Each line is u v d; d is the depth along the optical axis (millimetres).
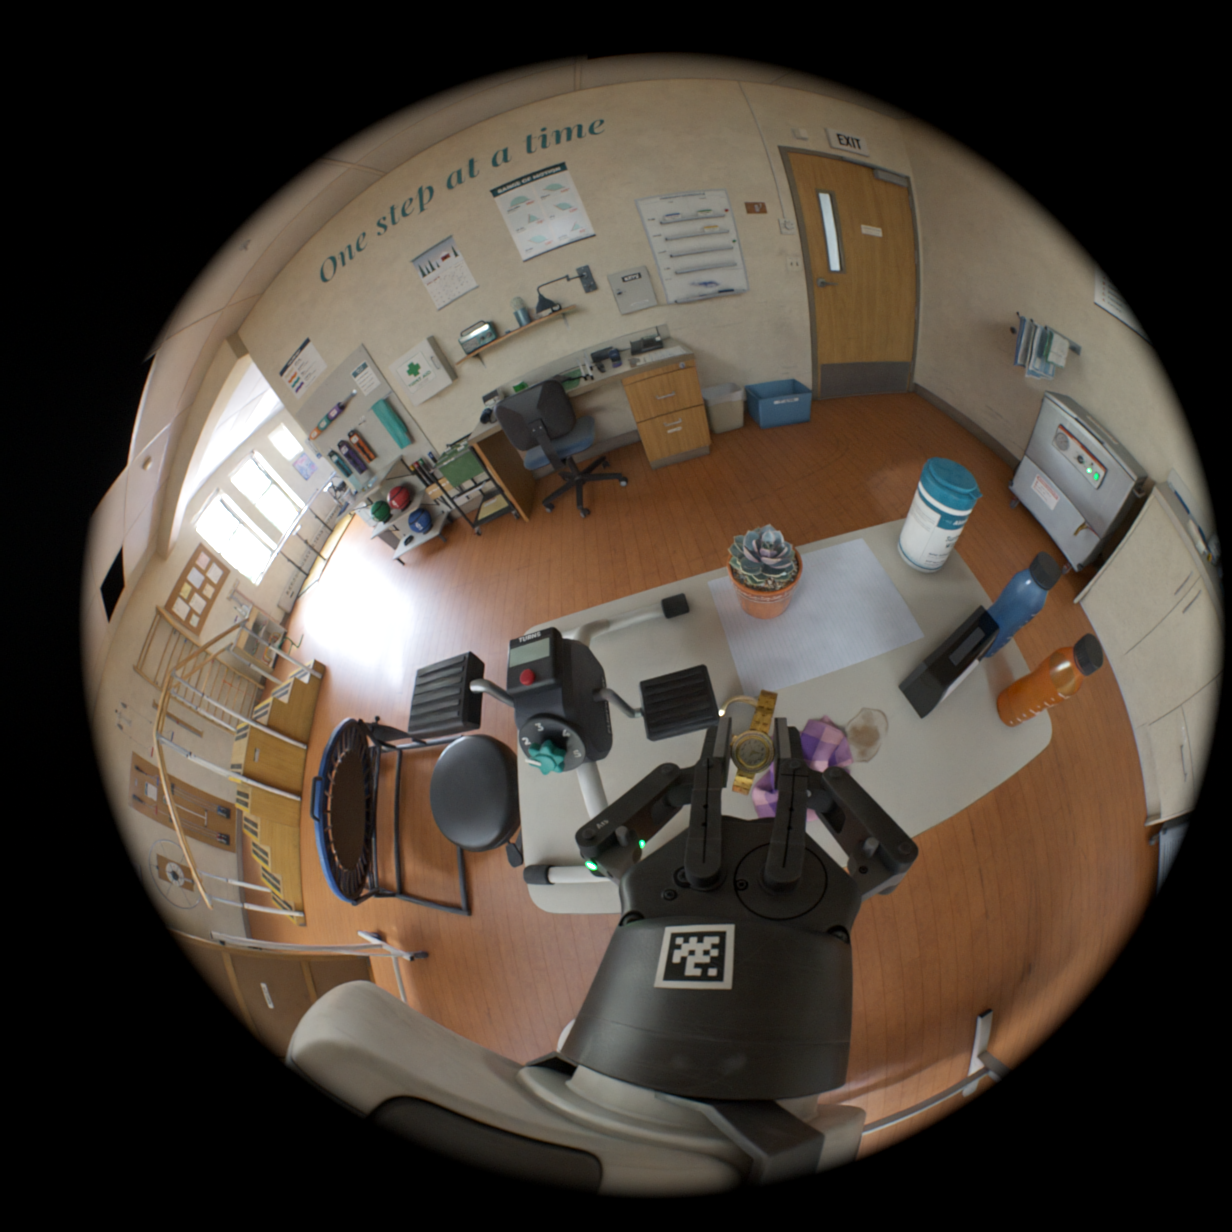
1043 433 754
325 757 717
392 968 803
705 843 98
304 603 3384
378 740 1381
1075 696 685
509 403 1382
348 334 1067
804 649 509
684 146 528
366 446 1773
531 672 295
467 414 1929
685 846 106
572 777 501
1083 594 772
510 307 1385
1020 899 432
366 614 2379
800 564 481
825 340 1769
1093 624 737
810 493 1676
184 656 1367
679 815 433
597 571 1769
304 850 1281
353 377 1331
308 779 1616
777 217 973
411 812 1303
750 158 574
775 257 1247
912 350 1719
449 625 1906
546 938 897
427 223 677
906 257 995
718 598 601
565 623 667
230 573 2334
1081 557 756
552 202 826
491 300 1306
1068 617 844
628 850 113
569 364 1805
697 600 611
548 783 504
